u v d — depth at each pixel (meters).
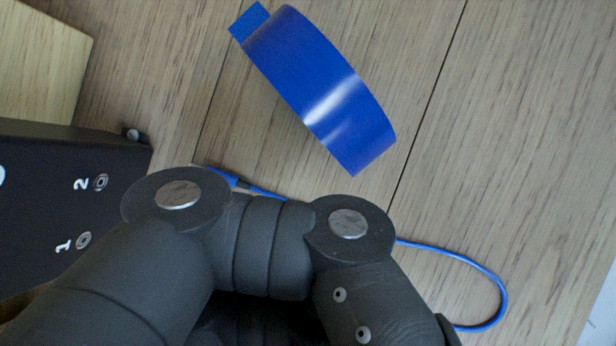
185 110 0.248
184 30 0.245
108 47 0.253
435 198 0.229
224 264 0.063
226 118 0.245
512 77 0.220
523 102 0.220
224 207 0.066
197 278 0.059
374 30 0.229
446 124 0.226
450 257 0.230
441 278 0.231
